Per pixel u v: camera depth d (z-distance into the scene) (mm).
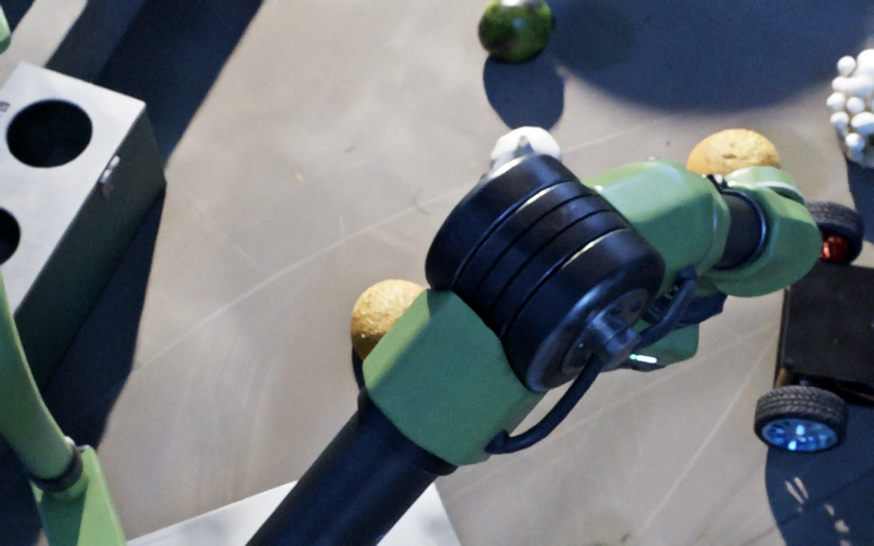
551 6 1089
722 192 545
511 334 408
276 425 911
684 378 936
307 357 935
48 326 885
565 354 411
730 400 929
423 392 424
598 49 1069
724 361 943
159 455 898
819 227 922
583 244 400
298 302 955
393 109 1036
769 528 886
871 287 913
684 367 940
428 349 422
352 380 928
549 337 398
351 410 917
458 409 424
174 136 1019
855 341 894
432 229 987
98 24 1017
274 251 974
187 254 971
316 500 456
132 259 968
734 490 898
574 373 439
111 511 710
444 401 422
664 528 884
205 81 1044
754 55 1071
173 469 894
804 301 912
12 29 1967
